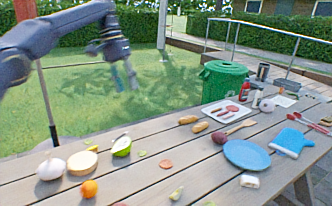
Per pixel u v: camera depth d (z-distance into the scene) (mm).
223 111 1363
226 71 2455
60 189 754
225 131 1181
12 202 695
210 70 2549
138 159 925
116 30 548
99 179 808
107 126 2480
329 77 4014
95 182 736
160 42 7271
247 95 1571
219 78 2508
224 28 7717
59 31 399
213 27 8256
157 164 903
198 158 954
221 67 2534
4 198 707
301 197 1150
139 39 8134
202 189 790
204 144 1056
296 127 1266
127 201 723
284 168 923
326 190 1753
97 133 2343
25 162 870
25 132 2264
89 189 700
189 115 1253
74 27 431
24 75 351
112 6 535
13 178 789
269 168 918
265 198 768
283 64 4784
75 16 433
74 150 958
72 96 3228
